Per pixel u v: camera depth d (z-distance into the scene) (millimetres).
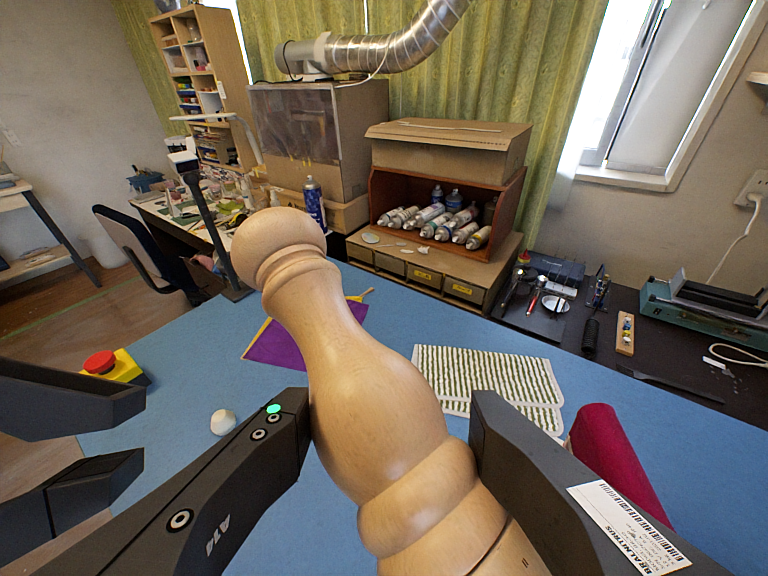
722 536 322
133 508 69
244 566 319
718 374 667
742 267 856
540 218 1043
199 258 999
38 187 1984
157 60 1990
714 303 739
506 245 975
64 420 87
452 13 715
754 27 641
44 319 1807
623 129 928
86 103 2043
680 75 803
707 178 809
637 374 673
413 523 88
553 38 819
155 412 471
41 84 1853
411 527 88
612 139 959
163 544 61
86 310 1865
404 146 885
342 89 883
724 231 841
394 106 1134
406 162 909
